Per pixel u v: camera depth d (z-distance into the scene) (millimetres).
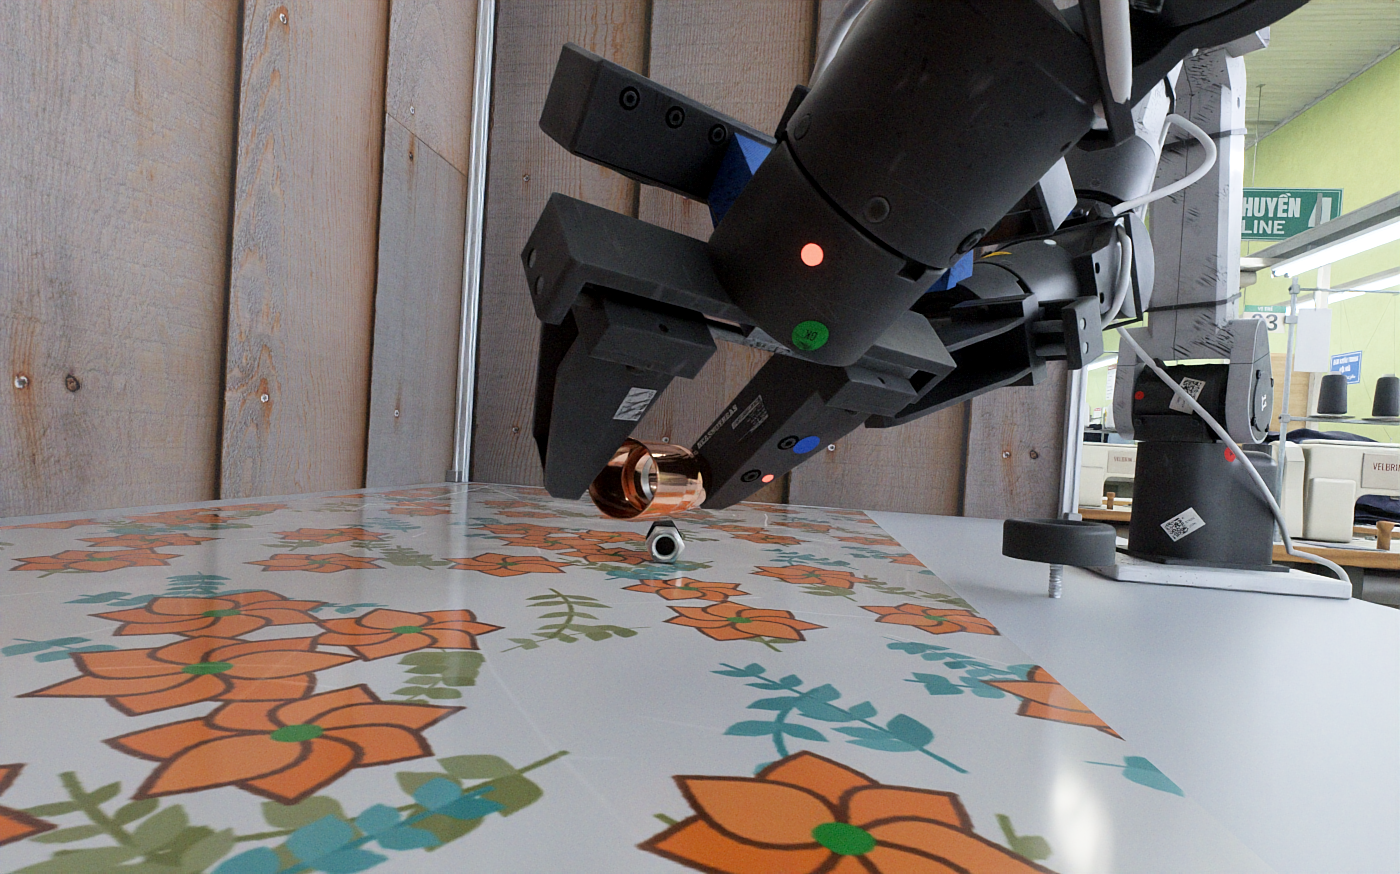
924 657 290
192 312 657
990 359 335
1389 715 254
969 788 175
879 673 265
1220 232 545
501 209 1176
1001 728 217
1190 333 565
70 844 131
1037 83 153
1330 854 156
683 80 1131
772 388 265
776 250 191
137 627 265
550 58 1161
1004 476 1069
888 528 828
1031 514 1064
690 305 197
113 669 221
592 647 275
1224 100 534
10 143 500
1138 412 592
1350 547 1876
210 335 679
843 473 1102
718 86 1123
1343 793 187
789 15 1106
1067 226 428
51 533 453
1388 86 6698
